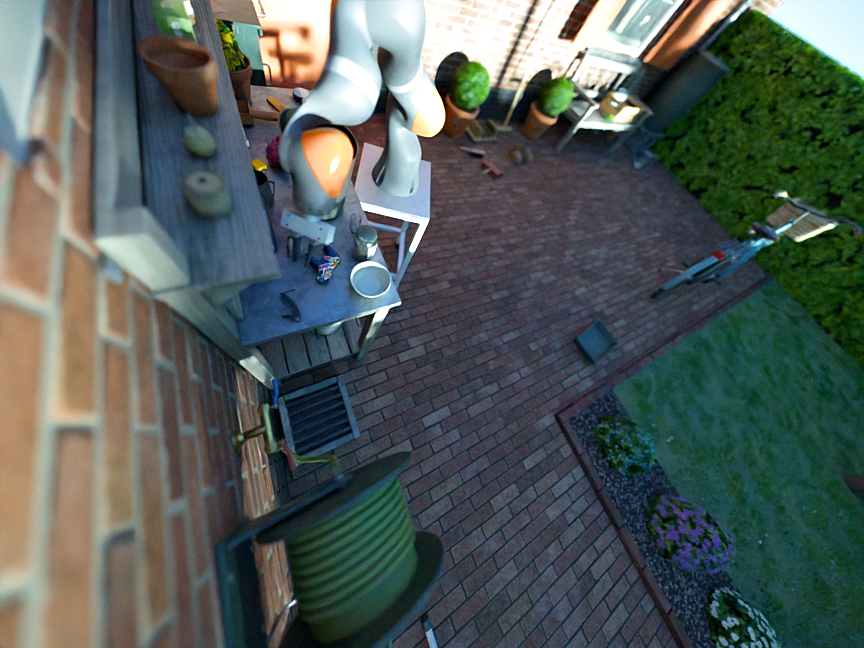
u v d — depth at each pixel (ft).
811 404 9.264
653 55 11.983
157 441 1.274
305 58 7.686
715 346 9.154
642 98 14.740
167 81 1.895
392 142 3.764
